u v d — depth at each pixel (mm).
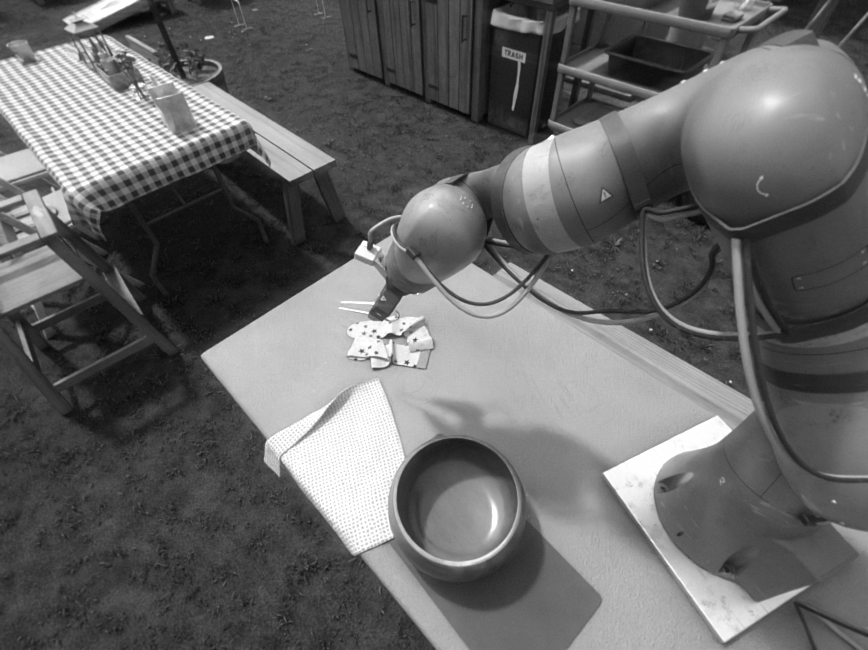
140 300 2306
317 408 1034
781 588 699
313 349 1146
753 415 694
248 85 4059
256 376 1097
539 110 3034
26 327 1975
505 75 3098
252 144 2051
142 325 1919
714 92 378
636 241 2490
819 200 330
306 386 1074
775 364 498
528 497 887
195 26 5211
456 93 3404
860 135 326
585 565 806
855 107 324
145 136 1925
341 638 1355
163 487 1675
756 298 411
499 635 741
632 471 895
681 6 2180
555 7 2571
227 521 1578
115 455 1765
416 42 3403
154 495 1657
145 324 1925
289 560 1499
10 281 1701
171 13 5529
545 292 1645
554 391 1042
